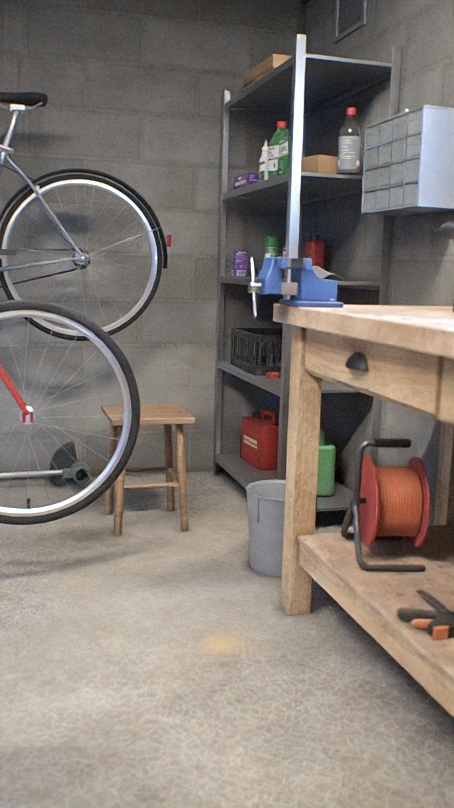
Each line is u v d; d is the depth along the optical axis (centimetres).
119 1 342.2
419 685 191.1
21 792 147.7
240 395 388.4
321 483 313.9
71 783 150.8
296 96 270.8
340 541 220.5
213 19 354.6
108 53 344.7
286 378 287.2
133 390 241.6
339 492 322.8
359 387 182.8
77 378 364.8
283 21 363.5
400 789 151.7
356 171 294.5
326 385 303.5
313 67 283.2
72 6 337.3
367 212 272.0
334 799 148.3
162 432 380.5
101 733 167.7
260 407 392.4
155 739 166.2
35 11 333.5
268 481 274.3
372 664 201.0
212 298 376.3
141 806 144.9
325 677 193.9
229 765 158.0
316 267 311.7
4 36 331.8
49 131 343.4
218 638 213.2
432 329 140.9
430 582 192.4
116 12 342.7
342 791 150.7
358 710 179.4
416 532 203.6
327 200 345.0
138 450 378.7
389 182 256.6
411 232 275.5
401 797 149.3
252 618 226.2
